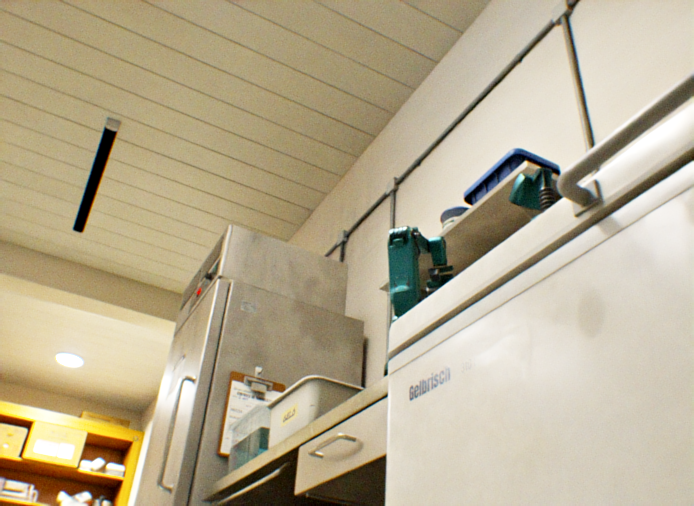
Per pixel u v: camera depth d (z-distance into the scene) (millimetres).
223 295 2620
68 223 4543
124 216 4426
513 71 2503
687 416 570
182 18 3066
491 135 2500
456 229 2076
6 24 3163
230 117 3576
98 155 3820
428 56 3142
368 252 3211
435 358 967
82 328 5933
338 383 1776
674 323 613
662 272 644
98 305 4974
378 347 2791
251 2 2963
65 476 6935
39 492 6846
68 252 4861
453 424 875
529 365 776
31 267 4798
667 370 603
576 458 667
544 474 700
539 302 796
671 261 638
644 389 619
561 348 737
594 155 705
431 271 1726
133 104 3547
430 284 1794
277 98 3436
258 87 3382
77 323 5854
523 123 2326
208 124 3633
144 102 3529
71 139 3818
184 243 4648
